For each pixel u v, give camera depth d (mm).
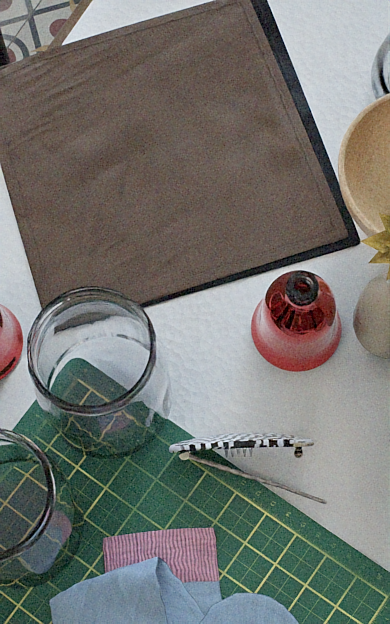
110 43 908
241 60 899
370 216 801
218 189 861
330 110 884
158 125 881
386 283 745
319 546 768
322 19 913
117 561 766
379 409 803
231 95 888
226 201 858
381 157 819
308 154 869
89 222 855
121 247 847
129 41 908
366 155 812
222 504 780
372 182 816
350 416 801
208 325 827
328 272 838
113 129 881
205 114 883
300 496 783
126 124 882
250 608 753
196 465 790
